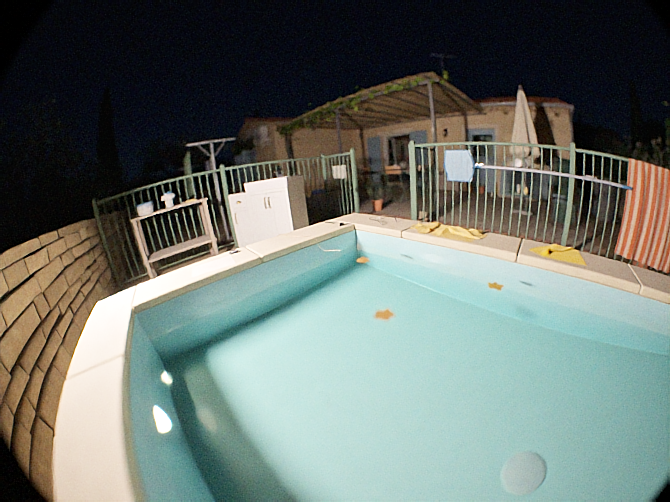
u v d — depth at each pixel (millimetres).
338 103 4512
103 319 516
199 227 4997
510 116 4893
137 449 201
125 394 290
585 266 587
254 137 7413
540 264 707
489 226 2904
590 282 553
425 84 3528
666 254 679
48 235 593
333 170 3656
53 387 300
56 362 405
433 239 1053
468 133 6195
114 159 7486
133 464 157
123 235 2750
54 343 450
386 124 8034
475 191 6660
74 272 918
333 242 1319
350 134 9335
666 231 644
